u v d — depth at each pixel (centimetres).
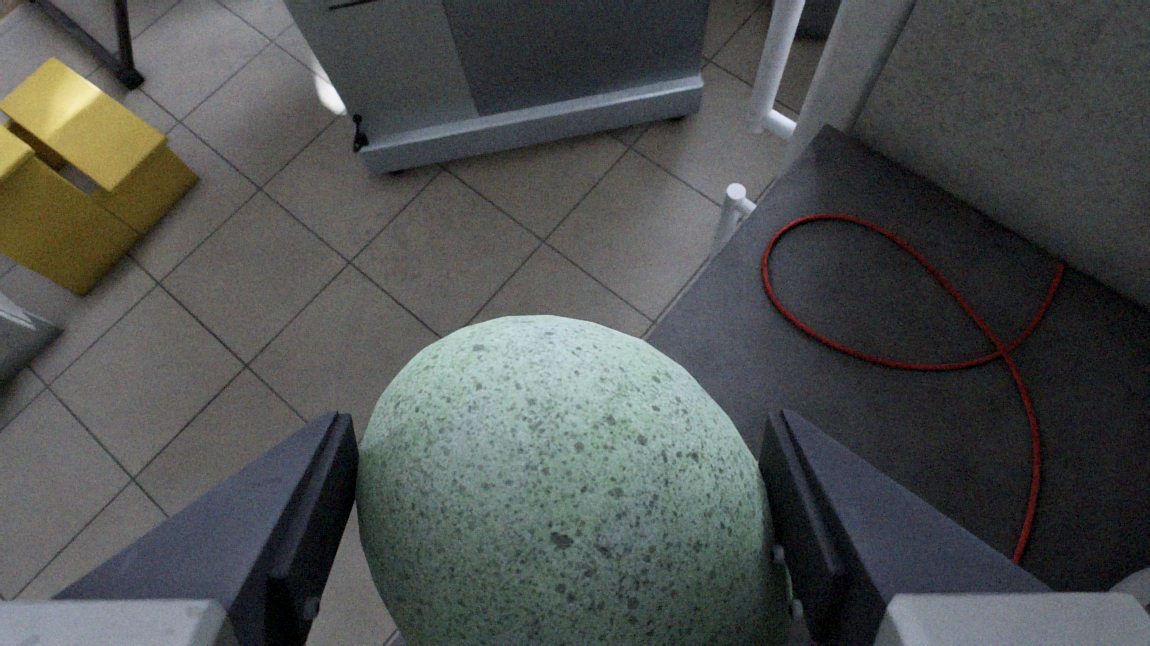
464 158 161.9
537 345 9.8
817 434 10.2
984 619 6.8
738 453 10.2
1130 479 43.2
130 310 153.6
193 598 7.3
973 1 38.6
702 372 47.2
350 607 129.5
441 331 147.4
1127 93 36.9
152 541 8.0
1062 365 45.9
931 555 7.9
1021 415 45.0
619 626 8.6
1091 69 37.2
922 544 8.1
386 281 152.2
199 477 139.7
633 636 8.7
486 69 134.0
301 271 154.3
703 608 9.1
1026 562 42.0
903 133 49.4
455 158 153.7
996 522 42.9
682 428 9.5
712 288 49.3
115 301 154.6
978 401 45.5
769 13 171.0
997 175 46.7
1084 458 43.8
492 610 8.6
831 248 49.8
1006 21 38.2
